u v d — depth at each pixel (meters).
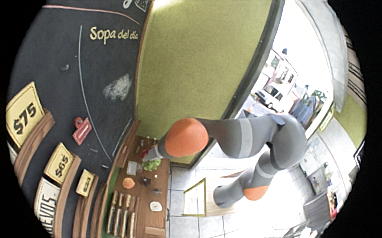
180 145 0.305
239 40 0.556
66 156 0.111
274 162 0.262
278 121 0.261
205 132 0.308
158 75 0.730
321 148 1.619
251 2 0.333
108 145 0.388
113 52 0.263
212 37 0.562
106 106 0.331
